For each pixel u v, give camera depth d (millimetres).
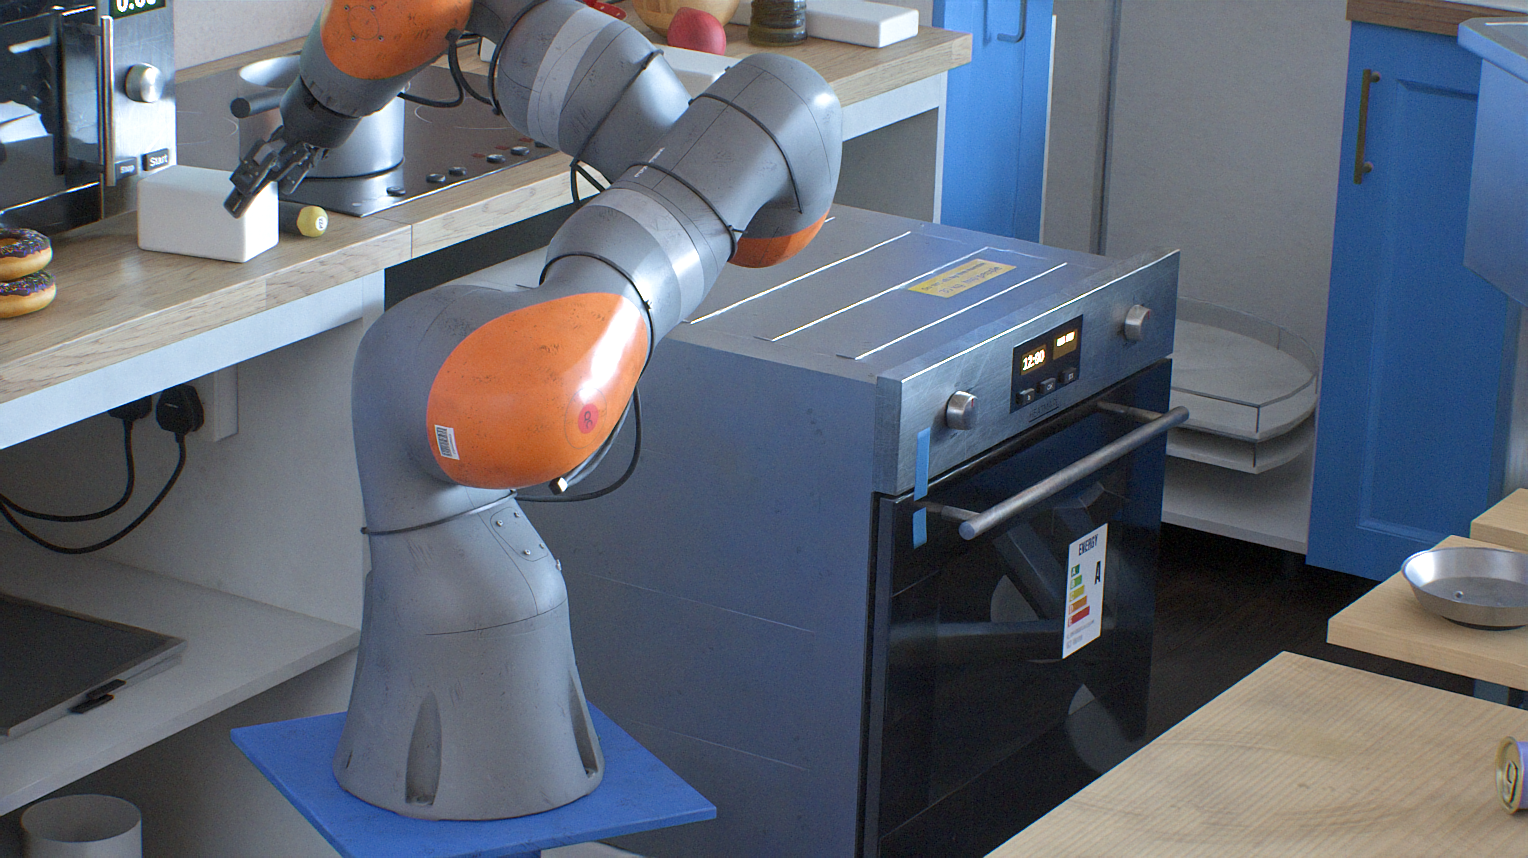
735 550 3958
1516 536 3638
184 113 4462
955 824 4064
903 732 3922
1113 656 4316
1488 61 4534
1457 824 3045
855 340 3949
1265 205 6180
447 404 3308
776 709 3982
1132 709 4388
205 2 4705
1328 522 5588
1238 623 5618
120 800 4125
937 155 5078
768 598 3951
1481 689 3352
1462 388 5432
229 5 4744
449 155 4324
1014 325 3959
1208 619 5629
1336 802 3077
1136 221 6311
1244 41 6127
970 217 5228
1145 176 6281
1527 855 2994
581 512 4051
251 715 4315
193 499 4279
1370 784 3113
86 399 3734
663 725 4065
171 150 4026
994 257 4258
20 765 3824
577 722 3483
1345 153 5426
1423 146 5371
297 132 3823
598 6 5005
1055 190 6376
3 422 3640
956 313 4049
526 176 4266
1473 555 3483
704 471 3952
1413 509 5520
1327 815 3053
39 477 4396
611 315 3379
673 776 3513
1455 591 3419
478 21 3810
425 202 4150
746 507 3937
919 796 3981
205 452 4252
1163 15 6190
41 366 3616
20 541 4416
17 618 4148
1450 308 5411
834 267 4199
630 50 3653
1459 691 5400
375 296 4096
